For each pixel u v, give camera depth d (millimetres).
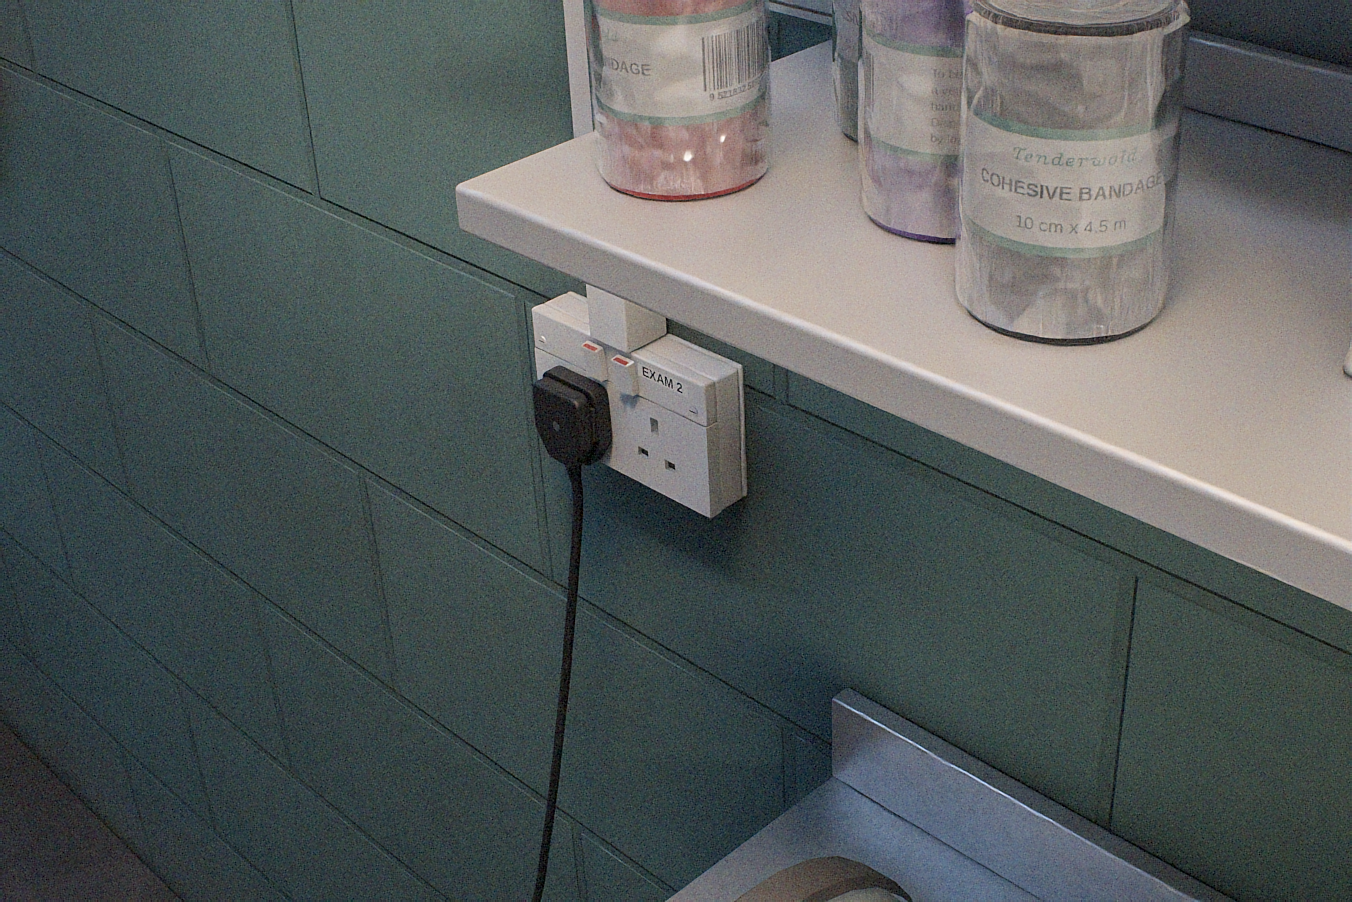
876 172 611
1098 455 492
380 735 1555
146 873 2266
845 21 669
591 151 695
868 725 1010
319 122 1225
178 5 1309
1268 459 479
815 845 1007
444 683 1422
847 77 680
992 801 957
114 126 1472
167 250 1487
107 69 1440
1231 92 687
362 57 1153
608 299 999
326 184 1250
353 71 1168
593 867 1361
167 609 1830
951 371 530
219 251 1416
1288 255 587
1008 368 530
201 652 1805
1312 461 477
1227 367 524
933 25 568
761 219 631
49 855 2300
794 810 1033
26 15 1520
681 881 1271
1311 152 663
